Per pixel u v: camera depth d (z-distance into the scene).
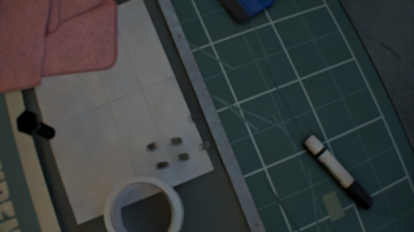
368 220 0.506
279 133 0.535
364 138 0.533
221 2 0.576
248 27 0.571
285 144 0.532
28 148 0.531
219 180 0.531
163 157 0.529
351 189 0.500
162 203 0.524
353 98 0.546
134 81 0.553
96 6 0.581
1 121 0.540
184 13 0.577
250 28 0.571
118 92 0.550
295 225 0.507
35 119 0.458
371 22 1.553
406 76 1.498
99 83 0.553
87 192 0.518
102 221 0.518
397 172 0.521
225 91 0.549
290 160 0.527
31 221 0.507
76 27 0.573
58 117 0.543
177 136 0.535
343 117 0.540
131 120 0.541
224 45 0.565
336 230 0.504
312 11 0.578
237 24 0.573
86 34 0.570
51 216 0.508
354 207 0.511
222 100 0.546
